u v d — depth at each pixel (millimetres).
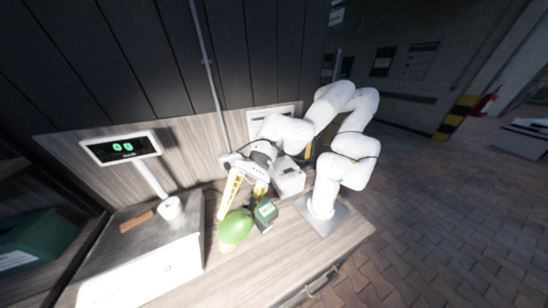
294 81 743
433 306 939
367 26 3668
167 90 533
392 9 3132
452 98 2649
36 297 405
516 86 3775
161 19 447
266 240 528
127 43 434
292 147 378
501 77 3938
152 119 559
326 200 535
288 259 475
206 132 655
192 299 396
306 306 949
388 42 3342
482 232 1344
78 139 479
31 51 371
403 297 978
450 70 2591
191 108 599
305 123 338
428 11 2663
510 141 2496
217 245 516
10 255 419
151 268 404
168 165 656
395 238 1310
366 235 537
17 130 427
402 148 2711
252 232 554
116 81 464
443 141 2861
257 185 352
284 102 781
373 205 1622
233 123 690
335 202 657
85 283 369
